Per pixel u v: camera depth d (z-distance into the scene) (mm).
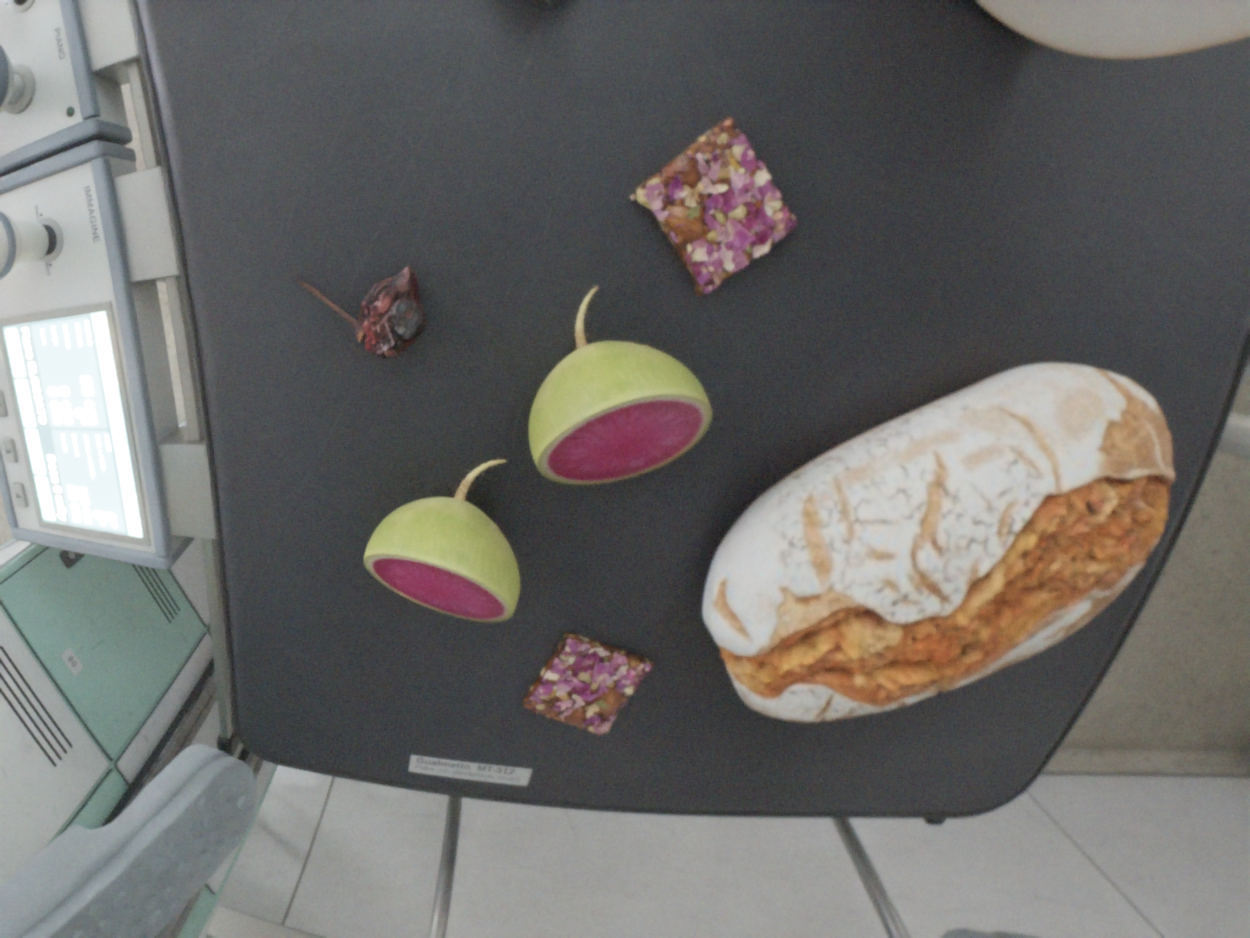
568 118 184
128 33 350
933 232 90
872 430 121
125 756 639
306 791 1154
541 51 180
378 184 244
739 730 187
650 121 162
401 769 328
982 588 69
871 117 97
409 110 224
